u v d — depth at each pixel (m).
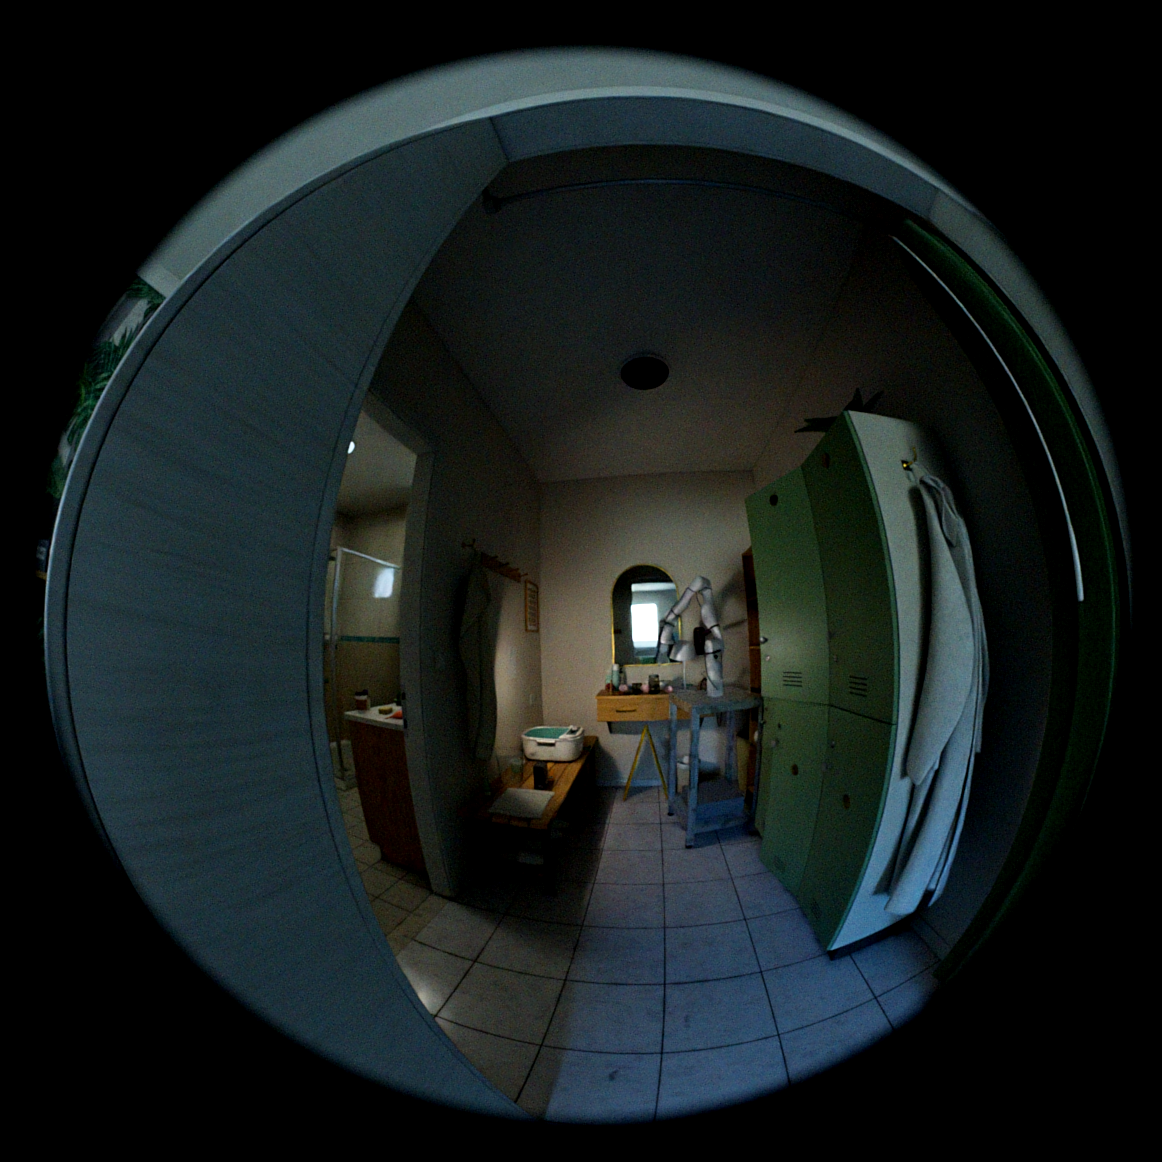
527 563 2.627
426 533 1.314
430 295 1.027
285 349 0.093
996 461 0.413
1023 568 0.365
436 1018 0.324
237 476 0.085
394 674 3.020
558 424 2.172
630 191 0.603
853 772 0.700
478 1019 0.364
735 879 1.120
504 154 0.255
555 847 1.422
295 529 0.121
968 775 0.349
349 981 0.058
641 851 1.521
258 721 0.090
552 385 1.770
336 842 0.110
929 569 0.602
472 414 1.719
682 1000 0.455
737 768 2.402
